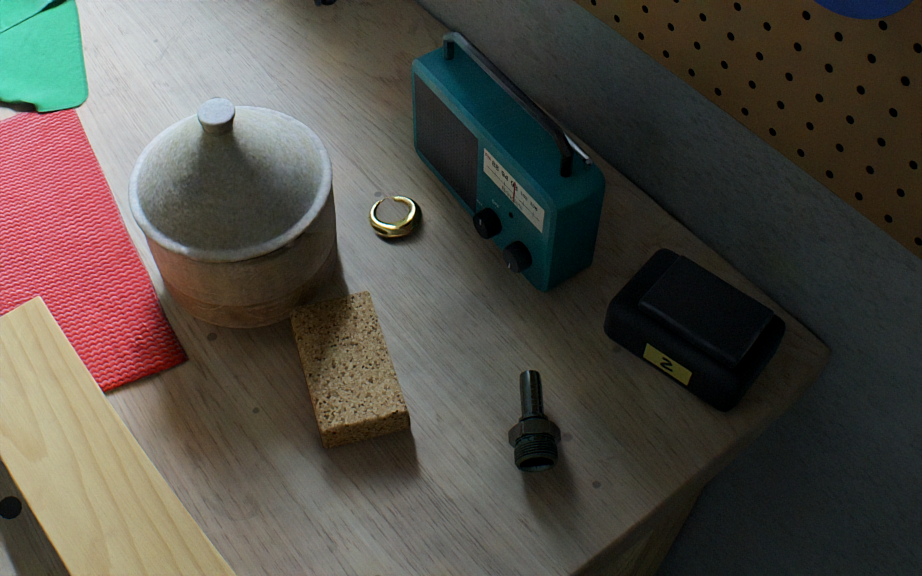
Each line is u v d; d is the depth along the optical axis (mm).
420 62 790
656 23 696
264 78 951
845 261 646
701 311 656
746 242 735
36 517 564
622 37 774
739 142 701
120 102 931
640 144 808
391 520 603
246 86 943
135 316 736
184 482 627
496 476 625
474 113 743
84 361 702
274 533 596
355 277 766
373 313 705
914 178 538
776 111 623
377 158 865
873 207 576
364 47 981
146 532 559
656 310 661
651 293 672
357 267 773
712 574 988
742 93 646
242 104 924
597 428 649
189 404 677
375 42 986
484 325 725
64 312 738
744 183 713
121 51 990
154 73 962
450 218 809
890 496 682
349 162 863
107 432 616
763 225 711
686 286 674
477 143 743
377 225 799
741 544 909
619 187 826
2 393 637
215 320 725
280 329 729
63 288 757
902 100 527
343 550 586
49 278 764
